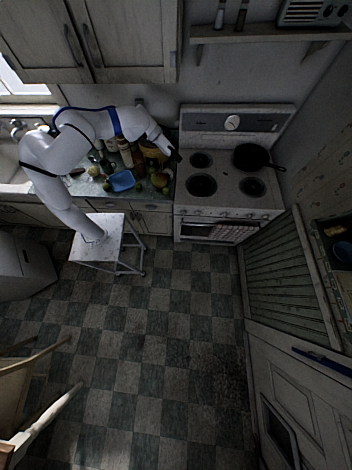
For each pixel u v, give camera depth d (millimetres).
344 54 708
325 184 757
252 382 1280
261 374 1176
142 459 1137
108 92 976
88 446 1175
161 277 1675
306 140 893
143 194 1035
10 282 1252
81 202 1195
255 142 1120
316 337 744
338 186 695
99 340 1457
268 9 645
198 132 1089
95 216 986
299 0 562
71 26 542
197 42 649
